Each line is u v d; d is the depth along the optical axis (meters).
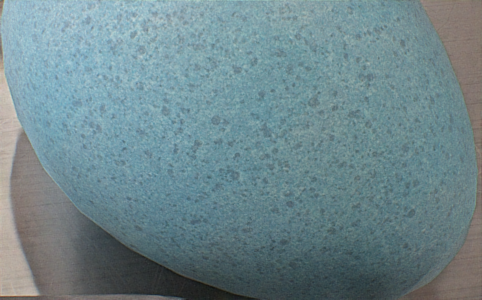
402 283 0.172
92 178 0.164
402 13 0.166
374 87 0.159
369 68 0.158
